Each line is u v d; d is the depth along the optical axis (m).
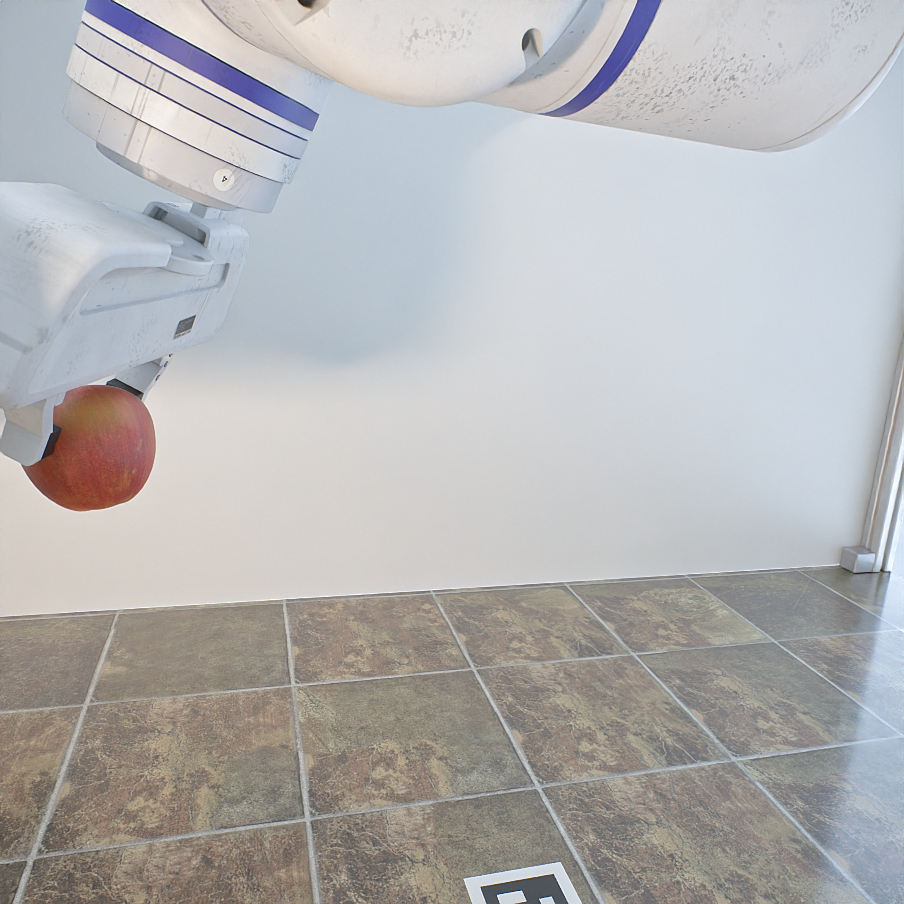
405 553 0.825
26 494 0.707
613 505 0.880
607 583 0.891
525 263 0.778
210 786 0.515
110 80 0.286
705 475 0.903
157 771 0.526
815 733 0.617
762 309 0.866
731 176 0.815
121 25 0.281
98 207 0.308
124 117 0.291
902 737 0.618
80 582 0.741
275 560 0.788
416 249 0.745
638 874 0.461
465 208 0.748
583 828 0.496
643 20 0.223
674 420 0.872
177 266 0.335
